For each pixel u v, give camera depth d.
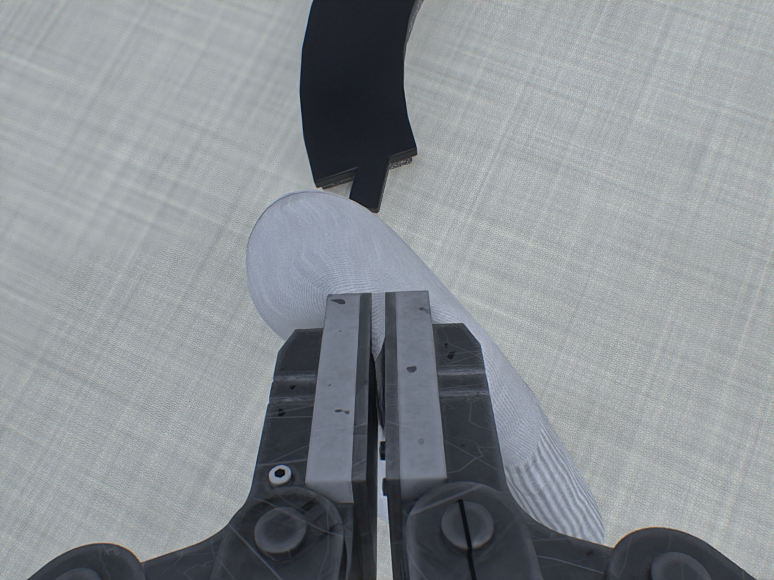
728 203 0.248
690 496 0.222
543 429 0.127
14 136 0.281
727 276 0.240
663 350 0.235
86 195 0.270
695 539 0.060
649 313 0.239
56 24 0.295
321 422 0.076
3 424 0.247
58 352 0.253
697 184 0.251
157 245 0.262
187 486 0.236
